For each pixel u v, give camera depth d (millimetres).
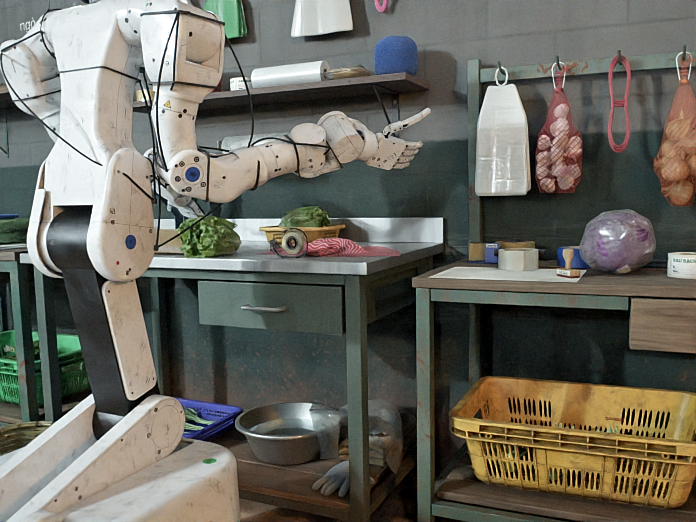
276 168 1406
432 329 1587
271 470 1886
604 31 1842
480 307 2018
